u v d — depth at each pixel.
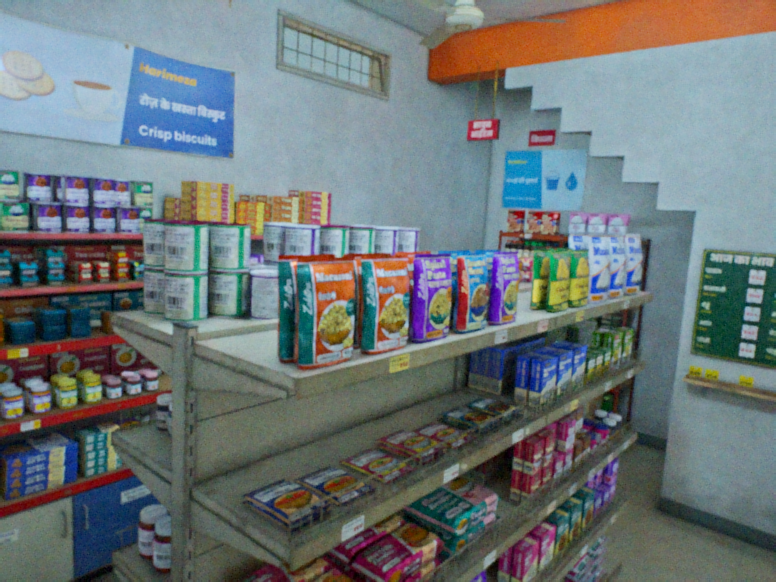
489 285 1.637
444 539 1.624
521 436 1.729
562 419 2.197
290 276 1.079
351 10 3.989
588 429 2.554
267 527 1.115
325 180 4.003
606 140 3.804
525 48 4.142
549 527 2.150
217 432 1.314
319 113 3.884
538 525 2.170
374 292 1.179
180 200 2.983
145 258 1.465
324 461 1.421
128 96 2.893
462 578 1.555
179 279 1.388
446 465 1.438
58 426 2.841
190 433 1.245
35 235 2.309
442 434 1.600
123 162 2.922
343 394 1.628
